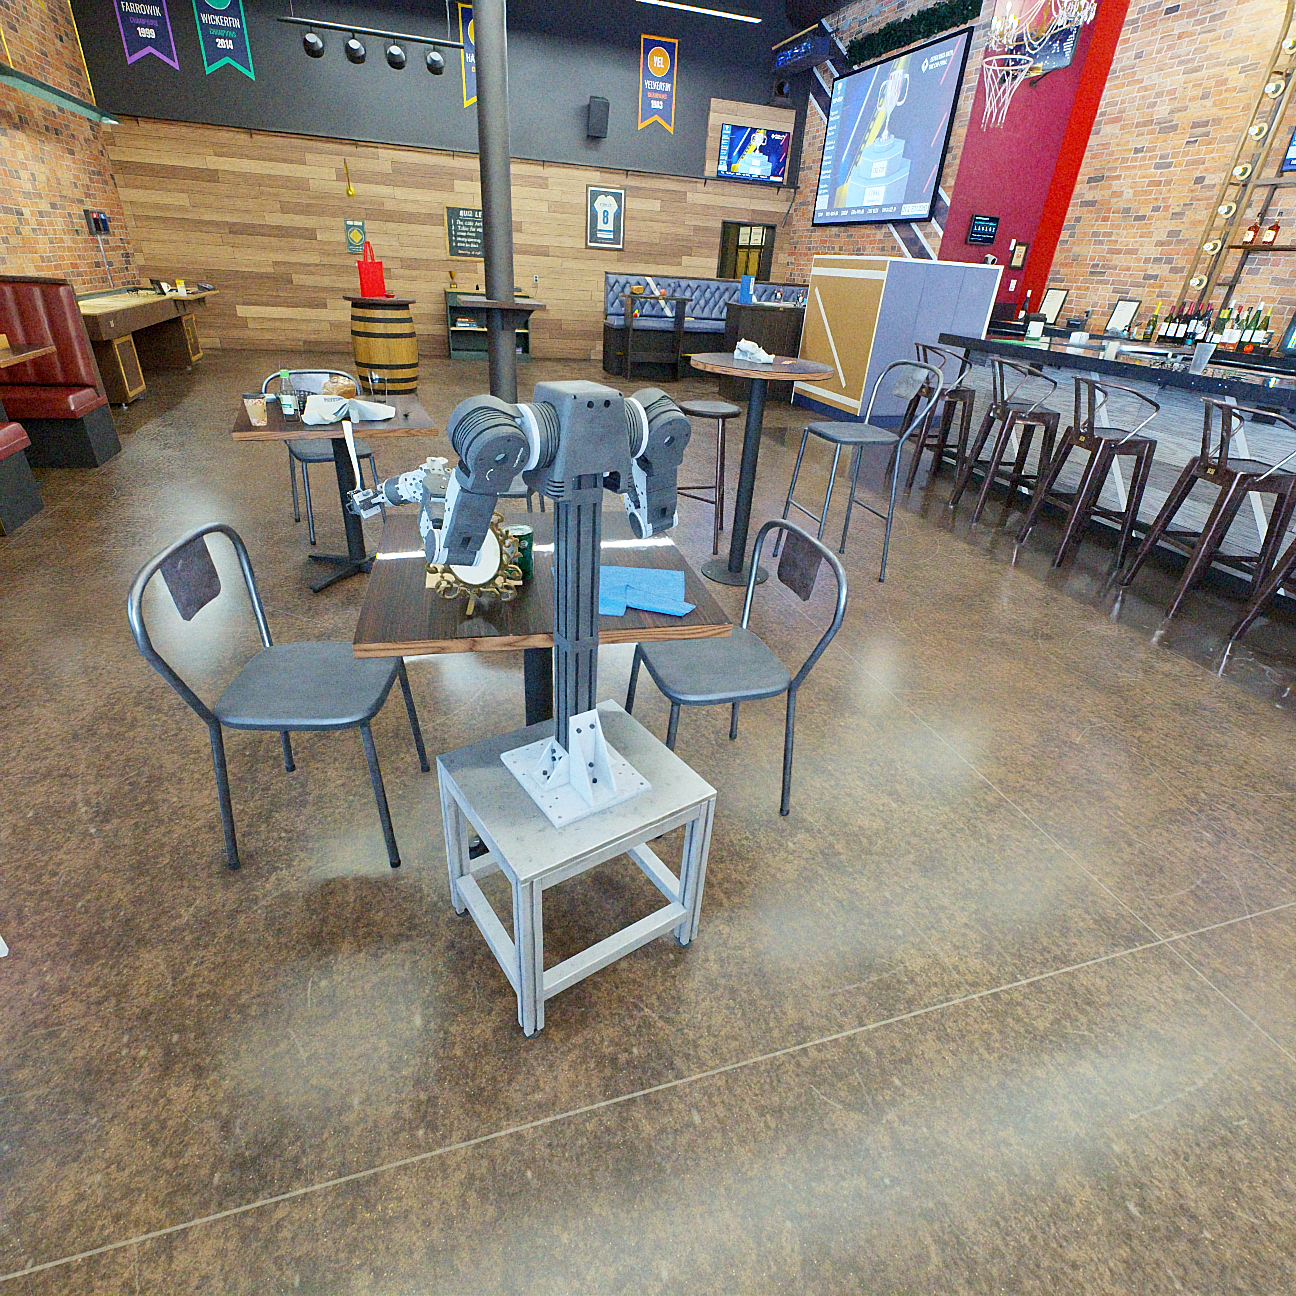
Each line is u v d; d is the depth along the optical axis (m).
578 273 10.588
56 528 3.682
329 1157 1.237
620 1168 1.250
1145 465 3.882
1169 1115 1.391
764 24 9.797
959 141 7.738
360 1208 1.174
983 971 1.657
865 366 7.241
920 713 2.629
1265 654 3.261
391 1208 1.177
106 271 7.634
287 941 1.611
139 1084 1.322
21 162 6.430
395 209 9.540
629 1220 1.183
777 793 2.175
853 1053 1.462
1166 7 6.817
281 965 1.557
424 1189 1.204
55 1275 1.076
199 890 1.720
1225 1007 1.612
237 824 1.919
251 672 1.762
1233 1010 1.607
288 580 3.302
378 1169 1.225
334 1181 1.206
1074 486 4.873
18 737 2.183
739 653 2.016
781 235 11.197
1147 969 1.690
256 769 2.122
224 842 1.860
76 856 1.788
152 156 8.567
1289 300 6.094
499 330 5.819
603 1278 1.114
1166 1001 1.617
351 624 2.962
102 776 2.053
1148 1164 1.310
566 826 1.328
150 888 1.716
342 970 1.555
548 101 9.488
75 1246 1.108
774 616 3.289
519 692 2.584
